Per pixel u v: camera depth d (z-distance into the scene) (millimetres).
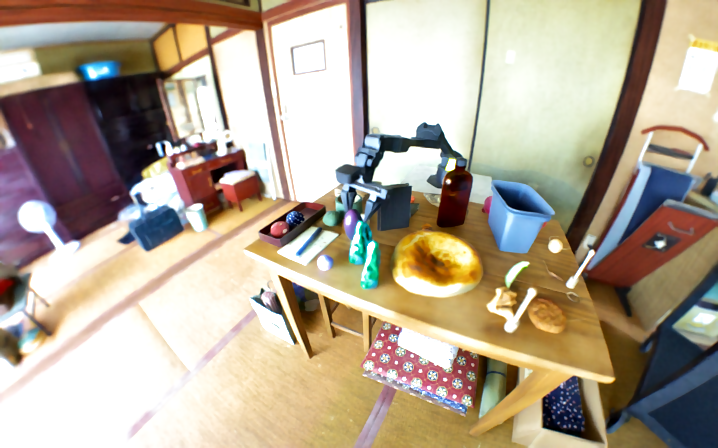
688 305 613
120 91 1985
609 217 1125
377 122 1665
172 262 1617
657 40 587
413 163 1702
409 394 843
